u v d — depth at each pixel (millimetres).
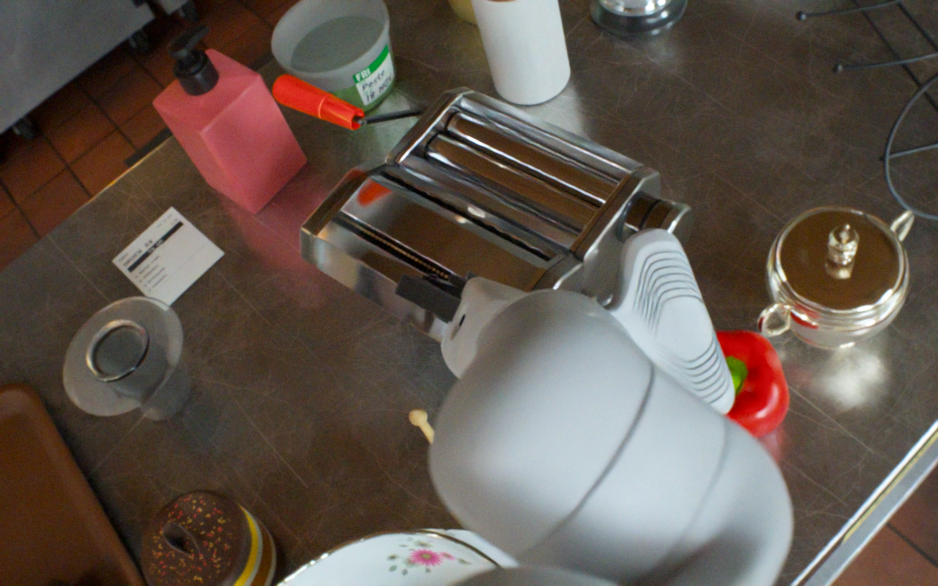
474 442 243
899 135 815
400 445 757
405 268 673
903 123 820
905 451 671
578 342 252
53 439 802
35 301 919
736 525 240
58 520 779
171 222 935
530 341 254
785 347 733
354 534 725
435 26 1006
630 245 422
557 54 881
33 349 887
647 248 418
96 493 790
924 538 1472
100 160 2329
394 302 679
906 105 677
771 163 827
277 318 847
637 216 676
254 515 750
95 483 795
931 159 795
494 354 257
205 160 876
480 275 656
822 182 806
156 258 914
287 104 753
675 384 263
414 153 759
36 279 934
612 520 239
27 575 757
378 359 804
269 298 861
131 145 2338
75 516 777
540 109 914
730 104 870
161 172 976
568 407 239
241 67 845
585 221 698
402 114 773
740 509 243
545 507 240
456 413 253
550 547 246
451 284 558
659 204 675
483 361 258
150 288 896
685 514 241
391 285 673
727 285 773
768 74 880
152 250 921
